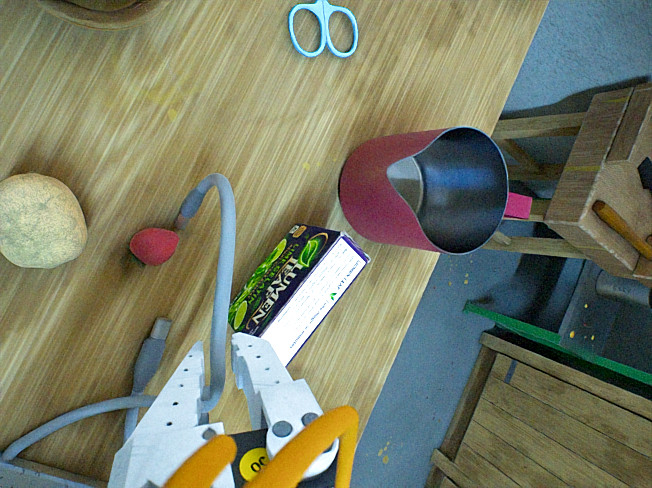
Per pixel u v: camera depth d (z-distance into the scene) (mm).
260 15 267
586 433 1190
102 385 250
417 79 330
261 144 278
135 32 236
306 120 291
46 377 236
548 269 1791
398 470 1524
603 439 1150
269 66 274
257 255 286
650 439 1067
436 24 332
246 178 276
